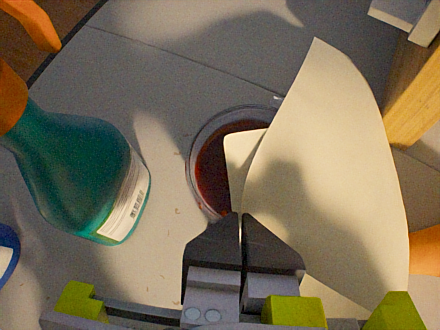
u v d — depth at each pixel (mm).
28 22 114
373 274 178
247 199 184
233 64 315
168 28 340
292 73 307
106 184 185
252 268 128
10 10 103
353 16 338
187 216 259
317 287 231
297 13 341
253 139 188
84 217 176
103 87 314
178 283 240
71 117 160
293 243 193
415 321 108
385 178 202
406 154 271
